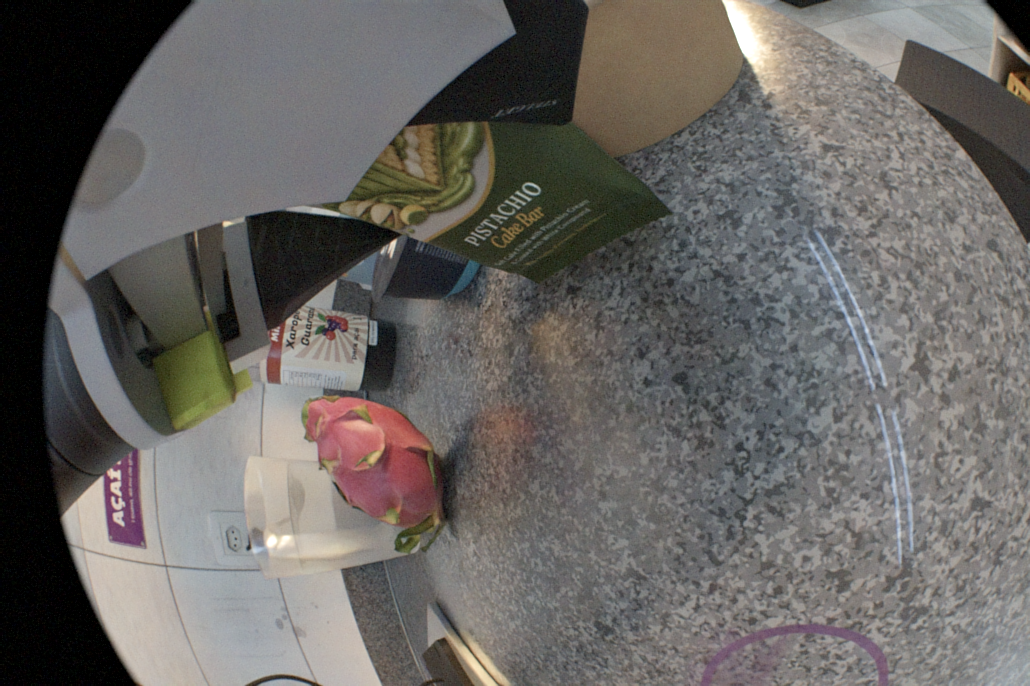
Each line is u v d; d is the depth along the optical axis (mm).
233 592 153
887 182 56
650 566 102
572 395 134
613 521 115
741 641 74
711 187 98
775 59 74
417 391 255
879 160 56
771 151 82
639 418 112
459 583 194
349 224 76
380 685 247
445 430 211
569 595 125
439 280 178
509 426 161
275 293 55
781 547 75
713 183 98
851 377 68
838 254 70
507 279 175
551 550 135
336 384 264
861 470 63
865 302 65
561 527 132
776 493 79
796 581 69
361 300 452
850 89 56
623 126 104
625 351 119
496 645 163
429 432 231
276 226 53
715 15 57
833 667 51
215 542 160
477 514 177
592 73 75
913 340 55
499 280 180
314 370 235
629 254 121
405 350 289
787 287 81
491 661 167
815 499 71
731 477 89
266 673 121
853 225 66
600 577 116
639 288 117
